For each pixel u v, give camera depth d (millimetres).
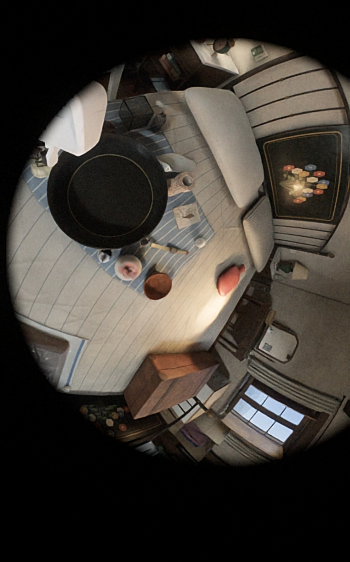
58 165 102
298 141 520
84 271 251
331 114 297
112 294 331
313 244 1154
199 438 644
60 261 188
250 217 777
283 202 960
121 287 355
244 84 370
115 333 340
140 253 388
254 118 557
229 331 2127
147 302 445
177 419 379
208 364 683
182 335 643
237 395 1407
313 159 554
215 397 1022
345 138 335
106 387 268
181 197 463
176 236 490
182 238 515
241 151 488
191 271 603
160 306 498
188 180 387
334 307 1562
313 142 472
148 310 453
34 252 120
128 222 327
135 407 264
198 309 704
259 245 928
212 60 185
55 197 128
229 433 764
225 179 584
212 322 869
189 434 673
